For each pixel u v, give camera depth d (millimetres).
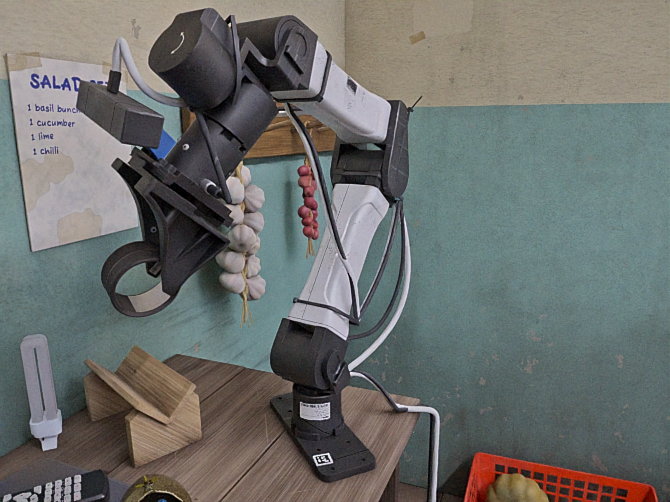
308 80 528
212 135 468
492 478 1628
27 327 665
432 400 1697
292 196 1326
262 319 1233
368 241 693
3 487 575
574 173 1396
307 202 1236
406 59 1503
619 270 1403
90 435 682
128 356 751
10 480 587
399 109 679
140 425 610
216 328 1060
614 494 1500
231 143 475
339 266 649
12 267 639
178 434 647
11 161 627
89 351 762
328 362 609
